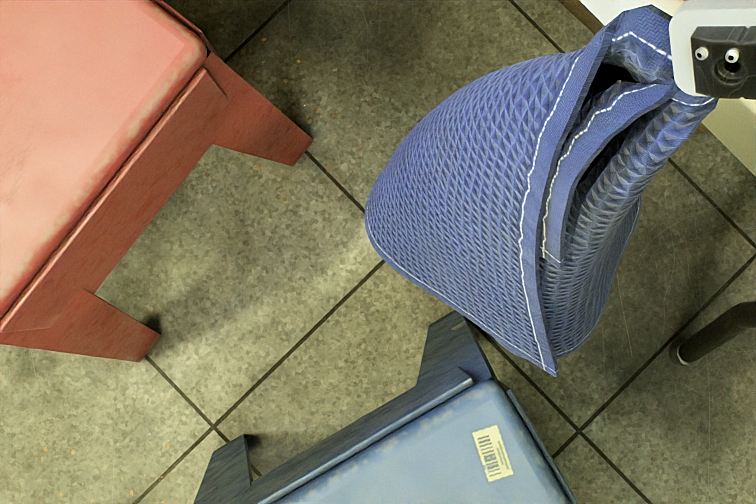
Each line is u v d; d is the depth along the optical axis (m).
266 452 1.044
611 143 0.285
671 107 0.235
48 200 0.625
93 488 1.041
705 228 1.058
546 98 0.272
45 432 1.044
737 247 1.057
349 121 1.062
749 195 1.060
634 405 1.048
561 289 0.396
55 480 1.041
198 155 0.778
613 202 0.294
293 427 1.045
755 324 0.812
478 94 0.349
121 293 1.052
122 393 1.046
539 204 0.313
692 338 0.972
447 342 0.874
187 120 0.687
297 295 1.052
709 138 1.063
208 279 1.053
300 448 1.044
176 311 1.051
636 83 0.246
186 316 1.051
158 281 1.052
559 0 1.065
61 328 0.762
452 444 0.619
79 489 1.041
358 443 0.640
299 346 1.050
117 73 0.630
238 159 1.059
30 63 0.630
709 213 1.059
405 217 0.482
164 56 0.630
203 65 0.659
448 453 0.618
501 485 0.617
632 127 0.265
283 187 1.058
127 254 1.054
